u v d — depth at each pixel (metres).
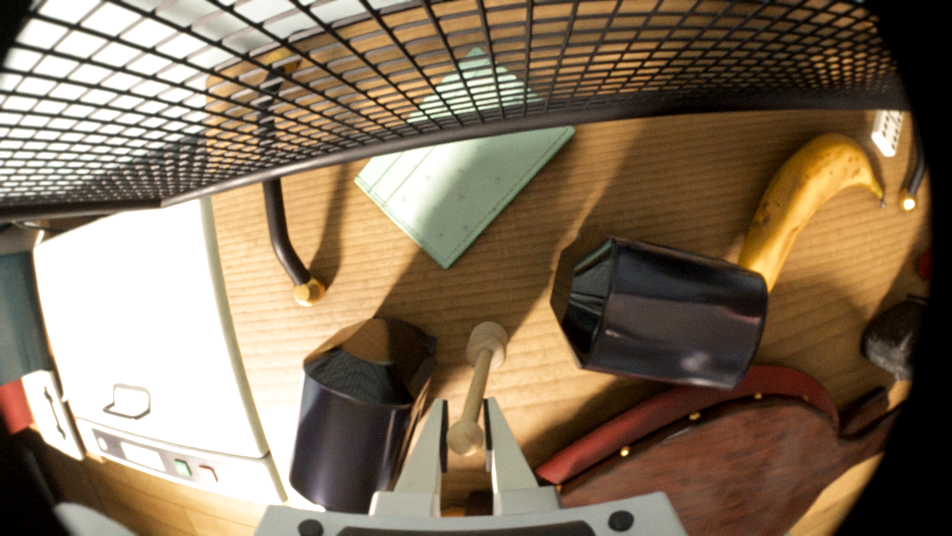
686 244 0.213
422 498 0.100
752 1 0.063
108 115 0.252
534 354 0.231
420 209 0.227
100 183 0.133
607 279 0.136
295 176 0.242
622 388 0.225
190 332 0.337
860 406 0.186
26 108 0.170
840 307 0.196
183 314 0.336
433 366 0.197
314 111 0.120
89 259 0.357
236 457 0.349
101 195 0.155
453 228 0.225
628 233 0.217
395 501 0.098
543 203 0.223
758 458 0.171
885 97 0.132
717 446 0.174
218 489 0.356
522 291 0.229
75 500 1.604
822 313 0.200
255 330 0.257
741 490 0.174
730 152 0.203
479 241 0.230
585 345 0.141
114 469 1.415
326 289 0.246
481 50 0.219
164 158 0.127
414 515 0.093
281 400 0.259
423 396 0.185
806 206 0.169
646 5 0.202
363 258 0.240
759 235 0.185
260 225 0.249
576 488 0.189
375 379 0.159
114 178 0.132
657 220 0.214
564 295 0.159
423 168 0.224
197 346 0.337
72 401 0.398
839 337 0.198
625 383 0.225
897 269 0.183
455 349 0.237
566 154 0.218
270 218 0.209
